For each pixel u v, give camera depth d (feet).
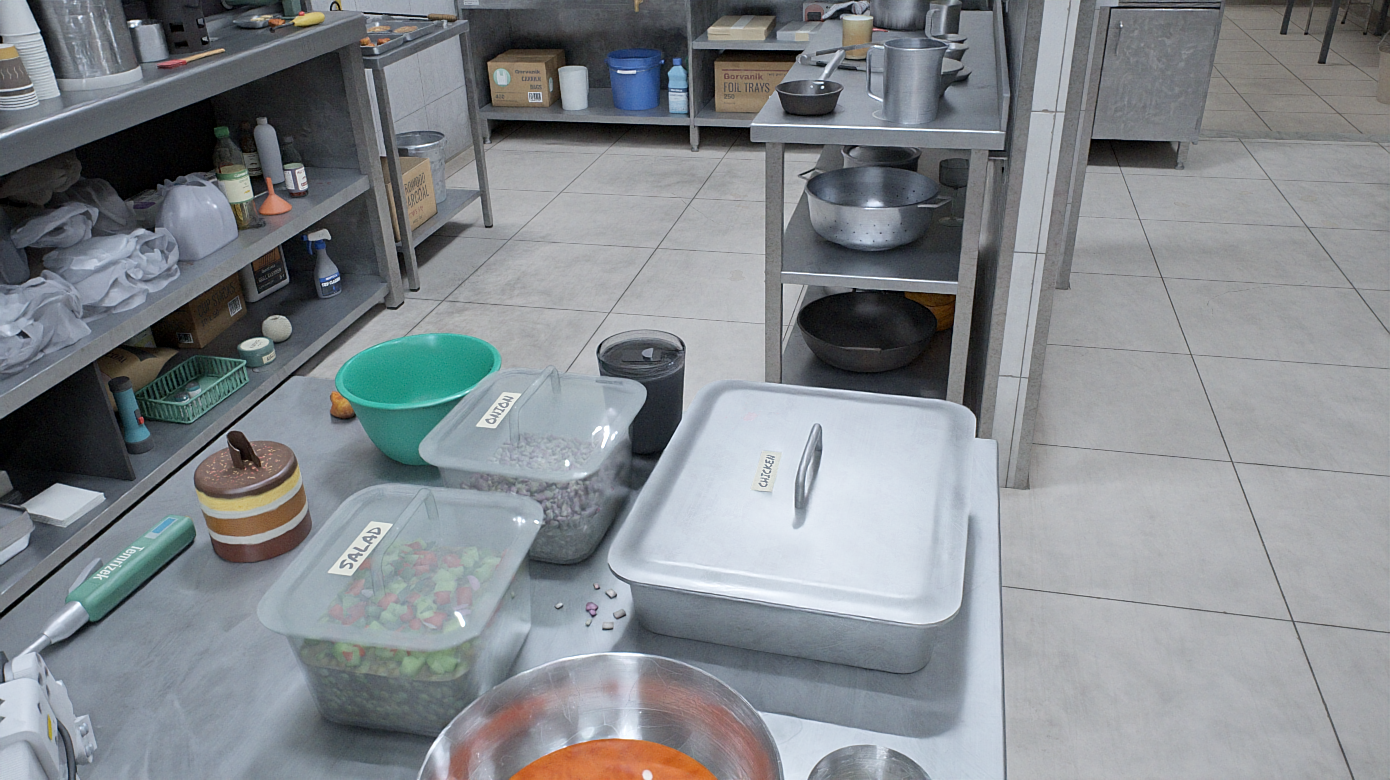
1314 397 9.455
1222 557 7.503
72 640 2.760
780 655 2.634
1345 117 17.592
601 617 2.779
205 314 10.277
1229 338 10.535
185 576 2.983
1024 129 7.022
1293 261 12.226
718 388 3.408
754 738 2.097
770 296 8.210
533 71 17.224
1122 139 15.191
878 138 7.375
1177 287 11.671
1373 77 20.003
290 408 3.829
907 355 8.807
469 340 3.643
